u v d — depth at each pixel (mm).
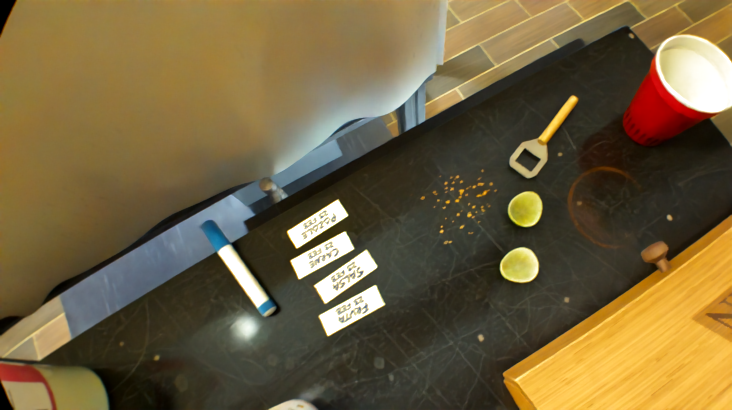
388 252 445
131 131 394
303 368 409
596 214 456
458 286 433
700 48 401
